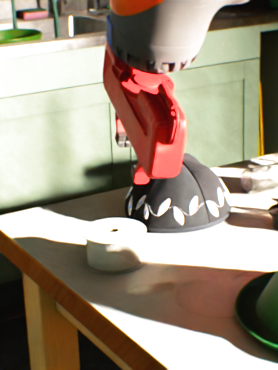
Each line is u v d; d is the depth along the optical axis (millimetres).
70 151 2792
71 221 1218
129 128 937
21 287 2893
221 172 1405
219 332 894
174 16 821
